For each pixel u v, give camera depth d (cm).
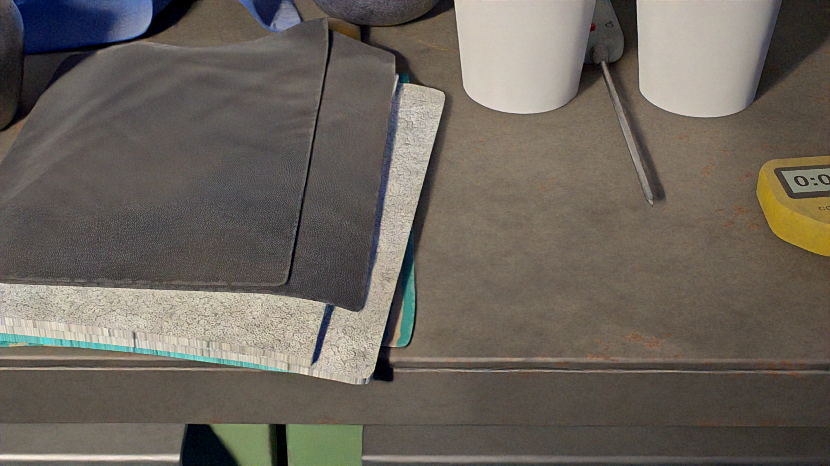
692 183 73.0
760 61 77.3
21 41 75.5
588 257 68.0
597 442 65.3
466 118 78.0
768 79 81.4
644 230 69.7
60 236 65.8
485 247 68.6
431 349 62.6
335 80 77.5
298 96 75.8
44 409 63.8
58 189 68.8
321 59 79.0
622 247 68.6
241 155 71.2
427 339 63.2
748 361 62.2
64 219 66.9
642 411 63.6
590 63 82.9
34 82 81.1
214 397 63.4
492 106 78.6
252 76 77.5
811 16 87.6
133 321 61.4
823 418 63.8
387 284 65.1
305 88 76.5
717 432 65.8
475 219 70.5
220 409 63.7
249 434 68.2
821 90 80.5
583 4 75.4
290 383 62.9
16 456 64.6
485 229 69.8
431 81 81.2
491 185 72.8
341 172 70.6
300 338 61.1
